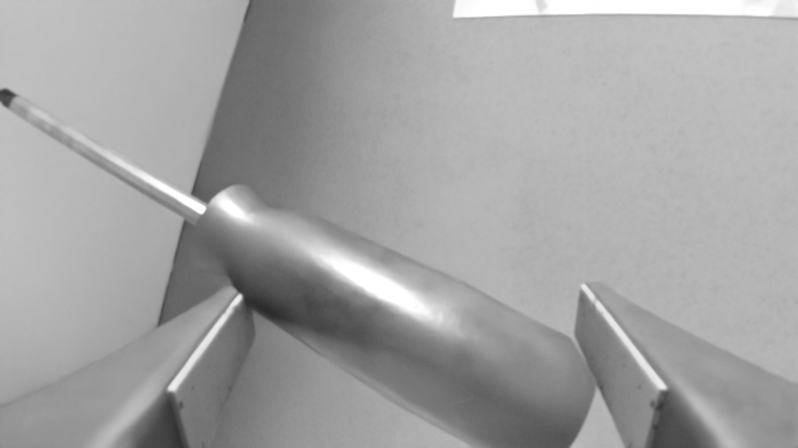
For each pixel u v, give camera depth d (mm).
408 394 93
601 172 204
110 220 366
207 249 110
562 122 214
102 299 392
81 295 376
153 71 336
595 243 205
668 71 187
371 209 283
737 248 172
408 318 93
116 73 318
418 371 92
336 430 299
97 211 355
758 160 167
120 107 331
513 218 229
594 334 100
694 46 180
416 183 263
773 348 163
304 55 320
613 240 201
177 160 383
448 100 251
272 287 102
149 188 123
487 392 87
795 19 158
